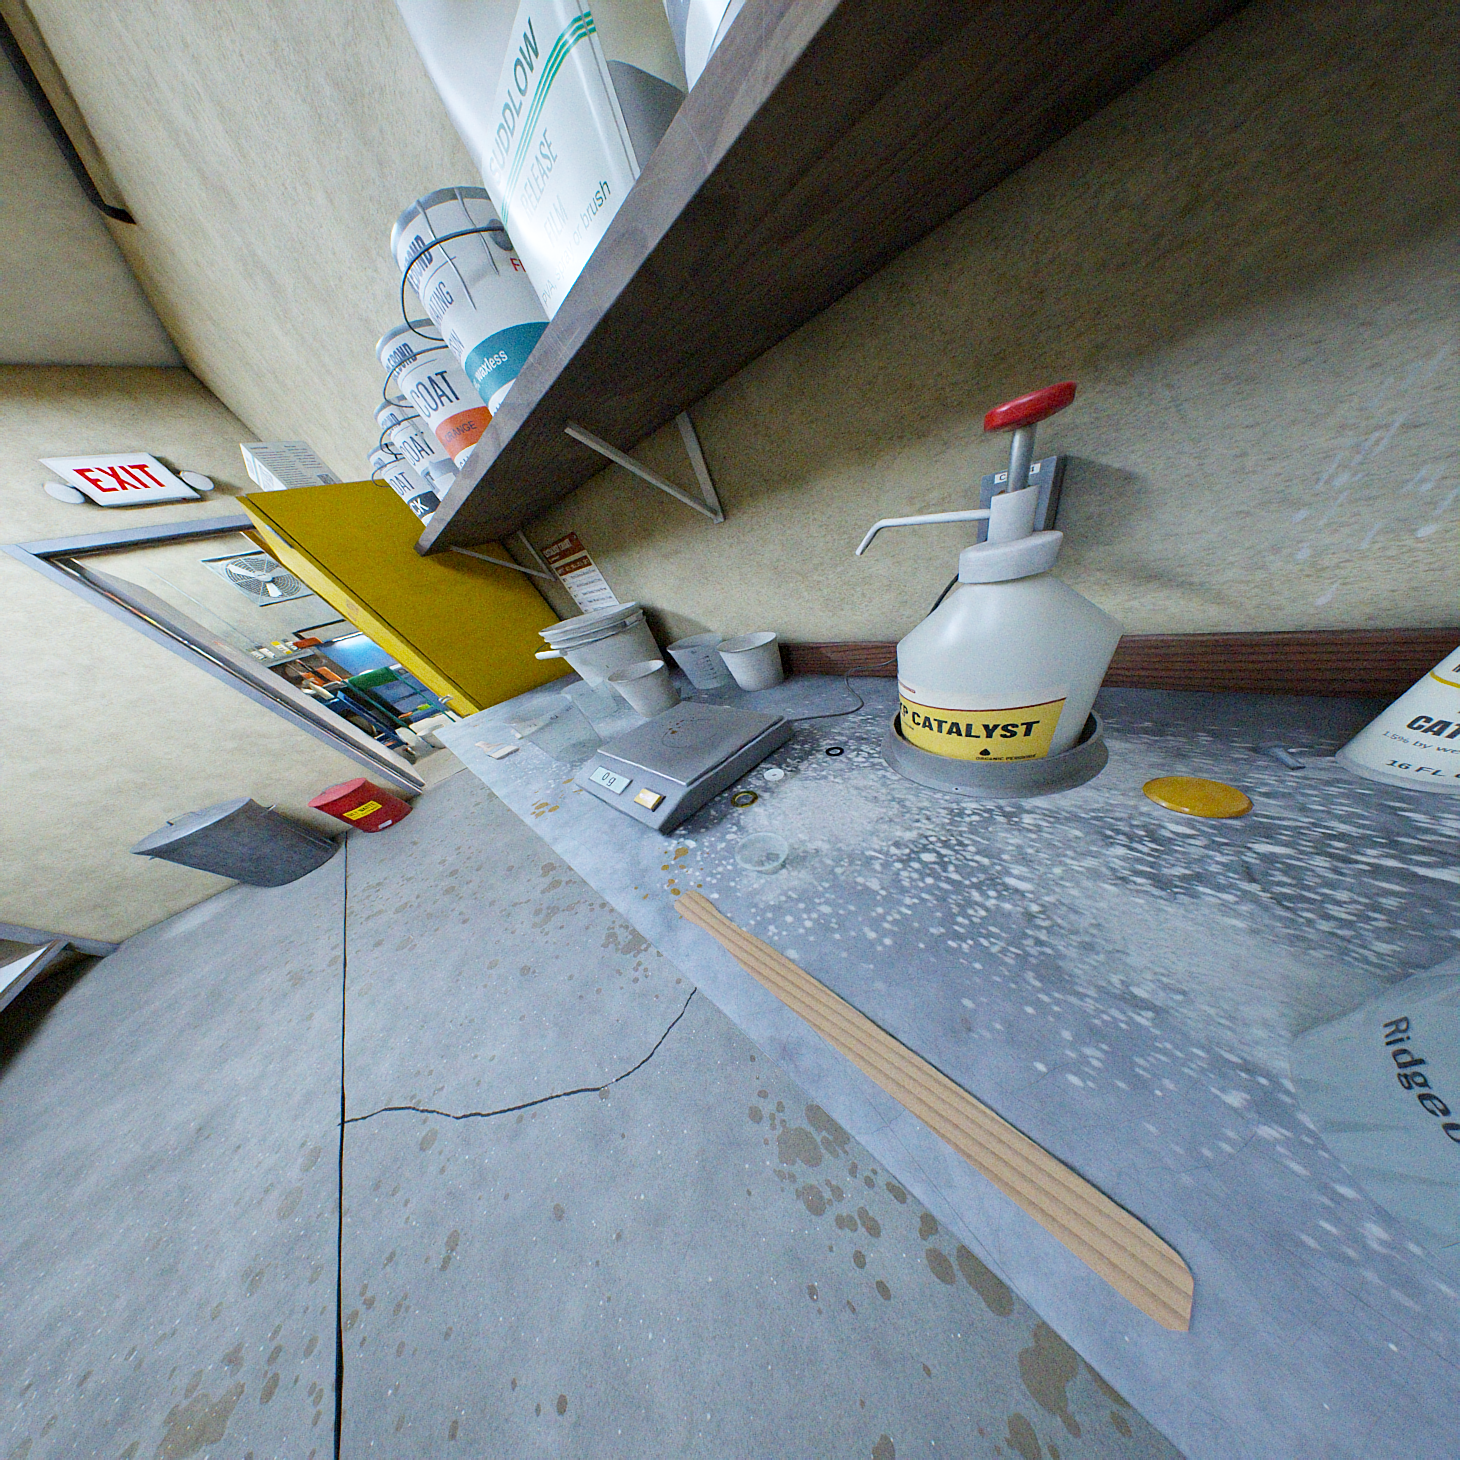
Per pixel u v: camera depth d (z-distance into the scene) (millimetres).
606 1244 661
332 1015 1236
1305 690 353
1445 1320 118
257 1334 675
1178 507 333
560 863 1615
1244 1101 164
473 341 428
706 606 812
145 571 3681
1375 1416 109
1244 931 215
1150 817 290
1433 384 237
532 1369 573
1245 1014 186
